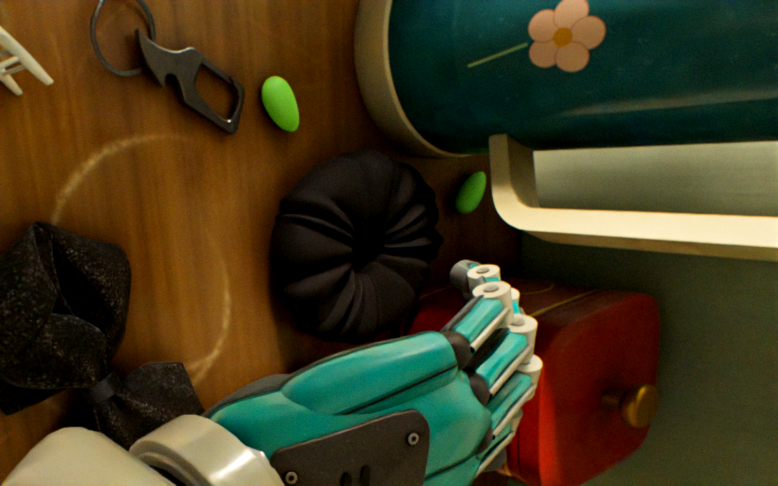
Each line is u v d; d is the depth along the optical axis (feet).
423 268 1.310
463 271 0.638
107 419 1.094
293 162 1.249
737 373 1.270
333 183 1.182
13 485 0.427
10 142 1.010
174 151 1.135
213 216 1.198
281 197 1.255
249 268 1.259
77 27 1.016
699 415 1.347
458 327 0.545
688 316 1.321
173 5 1.076
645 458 1.464
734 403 1.286
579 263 1.489
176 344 1.225
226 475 0.453
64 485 0.420
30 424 1.130
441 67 1.107
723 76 0.801
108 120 1.071
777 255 0.818
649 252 1.356
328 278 1.215
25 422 1.126
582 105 0.965
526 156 1.144
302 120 1.237
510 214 1.090
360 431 0.505
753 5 0.736
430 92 1.154
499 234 1.552
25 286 0.946
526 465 1.244
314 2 1.191
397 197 1.252
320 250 1.187
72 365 1.024
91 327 1.047
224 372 1.288
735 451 1.305
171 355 1.225
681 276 1.314
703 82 0.822
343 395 0.505
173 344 1.222
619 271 1.417
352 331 1.282
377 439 0.509
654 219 0.903
